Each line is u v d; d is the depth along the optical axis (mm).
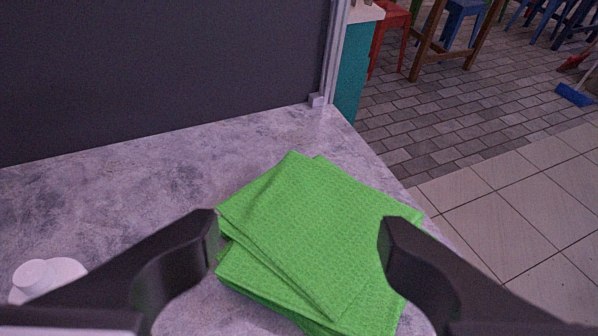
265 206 522
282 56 720
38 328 73
